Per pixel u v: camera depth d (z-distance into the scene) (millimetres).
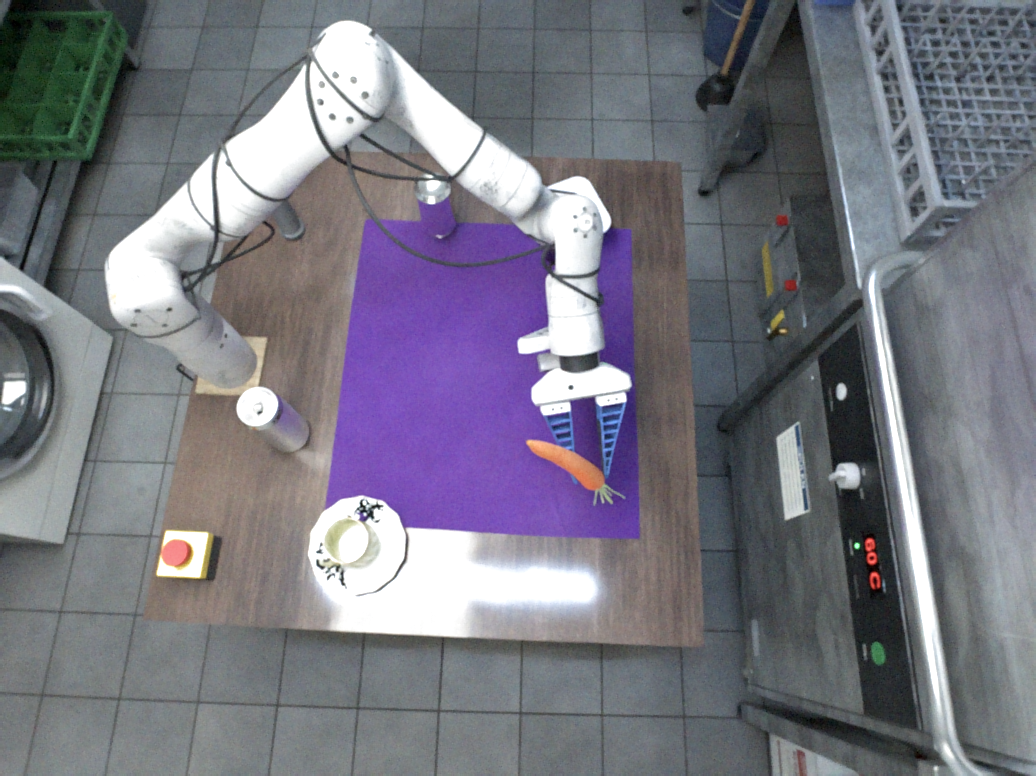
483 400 1151
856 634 1018
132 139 2208
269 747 1596
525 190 805
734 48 2038
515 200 809
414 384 1161
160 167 2169
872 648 961
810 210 1738
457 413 1143
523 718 1616
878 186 1066
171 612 1035
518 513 1085
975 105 1099
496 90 2269
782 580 1329
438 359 1177
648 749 1592
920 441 877
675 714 1618
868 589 986
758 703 1625
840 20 1187
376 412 1144
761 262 1948
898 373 934
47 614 1700
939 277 842
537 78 2286
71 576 1732
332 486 1101
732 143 1878
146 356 1942
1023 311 694
